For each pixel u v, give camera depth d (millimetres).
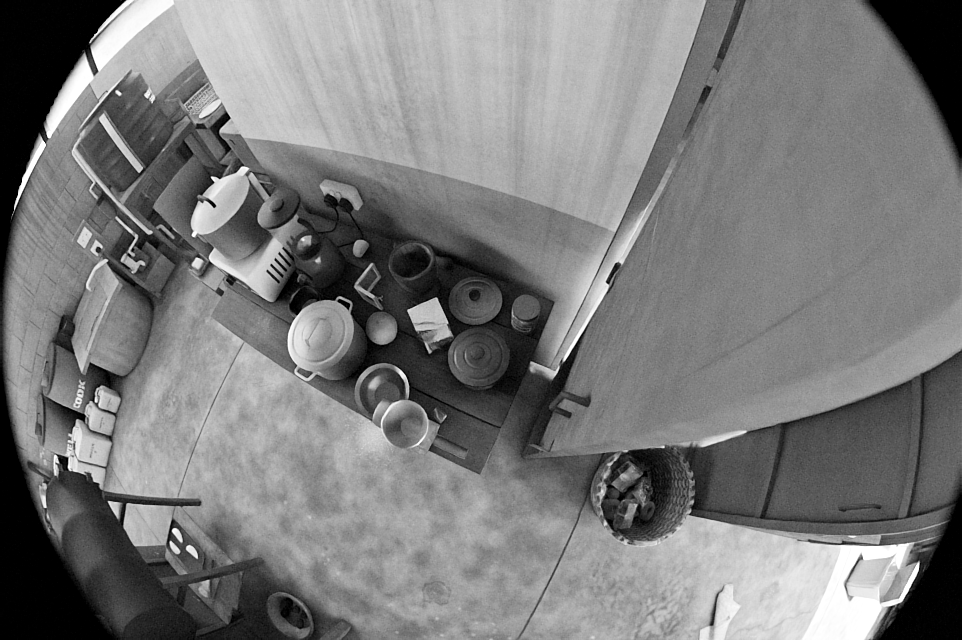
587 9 347
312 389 1830
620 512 1419
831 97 85
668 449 1384
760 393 116
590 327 965
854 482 531
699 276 243
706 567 1406
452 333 1095
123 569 500
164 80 1515
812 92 102
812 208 107
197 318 2016
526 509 1594
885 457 444
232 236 880
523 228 896
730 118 246
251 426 1737
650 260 460
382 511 1587
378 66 568
